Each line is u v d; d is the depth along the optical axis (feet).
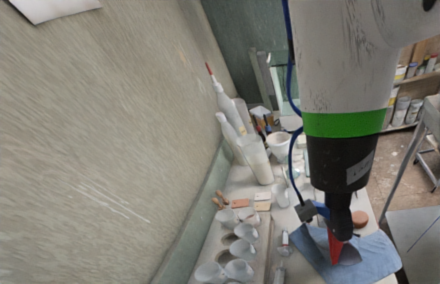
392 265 1.299
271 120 2.709
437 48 6.766
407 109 8.012
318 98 0.433
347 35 0.355
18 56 0.901
